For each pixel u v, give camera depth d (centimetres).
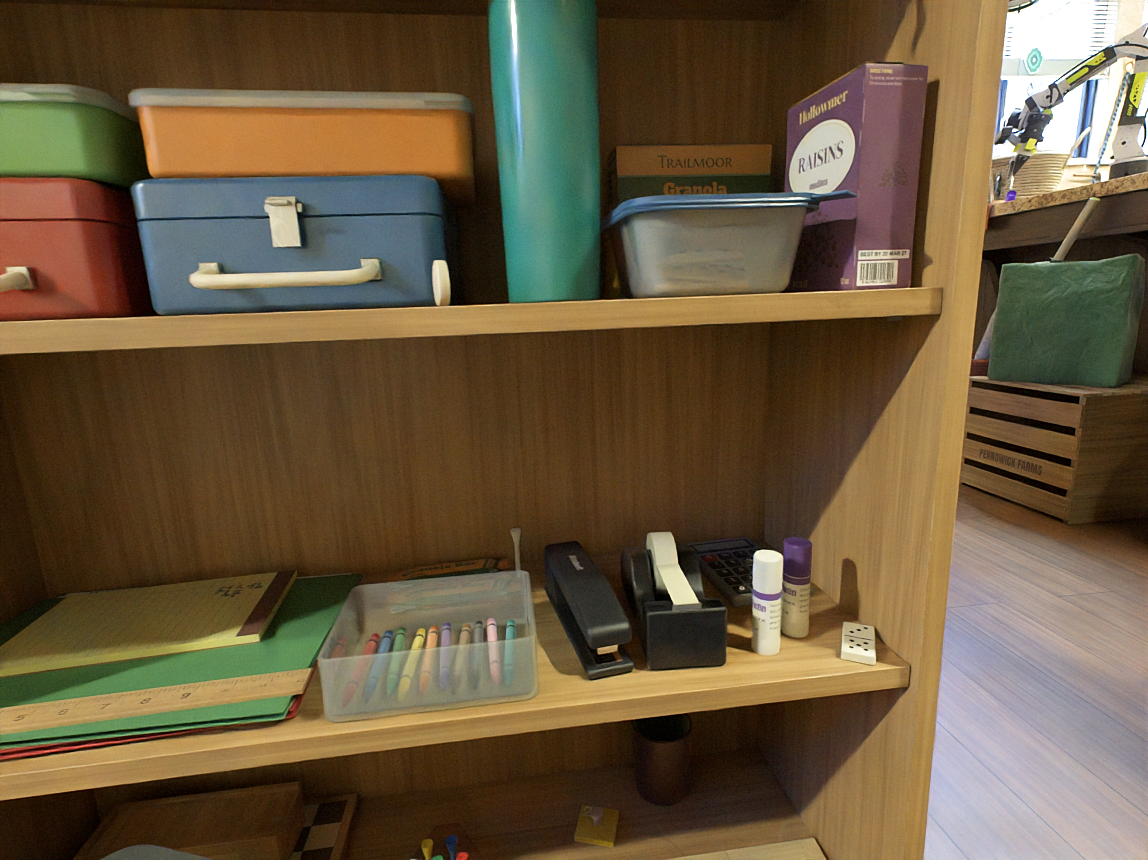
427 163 42.1
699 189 57.1
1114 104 336.8
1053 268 174.1
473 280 60.8
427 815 68.4
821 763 60.9
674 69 59.3
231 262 40.6
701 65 59.5
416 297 42.2
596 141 41.0
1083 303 167.4
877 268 40.9
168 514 61.6
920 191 41.8
